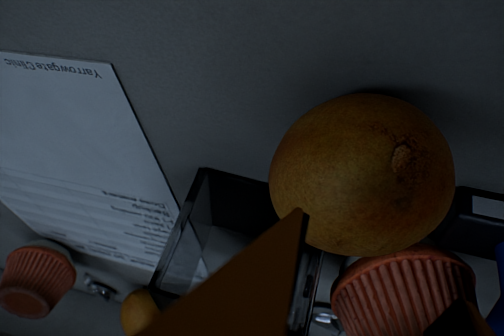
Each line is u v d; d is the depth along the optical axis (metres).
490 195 0.187
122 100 0.215
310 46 0.155
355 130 0.129
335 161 0.128
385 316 0.196
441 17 0.131
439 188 0.126
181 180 0.268
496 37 0.131
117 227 0.371
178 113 0.212
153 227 0.345
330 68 0.160
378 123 0.128
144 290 0.502
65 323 0.641
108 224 0.372
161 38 0.174
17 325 0.655
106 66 0.197
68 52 0.200
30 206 0.398
